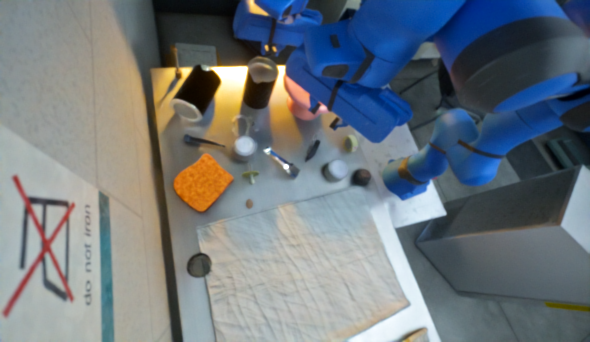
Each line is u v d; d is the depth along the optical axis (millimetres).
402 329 665
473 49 240
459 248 1480
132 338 307
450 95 1674
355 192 786
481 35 235
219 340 536
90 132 281
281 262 636
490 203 1514
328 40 297
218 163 693
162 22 1877
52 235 174
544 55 208
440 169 866
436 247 1617
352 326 624
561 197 1159
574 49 206
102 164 301
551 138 2862
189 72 707
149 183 568
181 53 1541
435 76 2673
